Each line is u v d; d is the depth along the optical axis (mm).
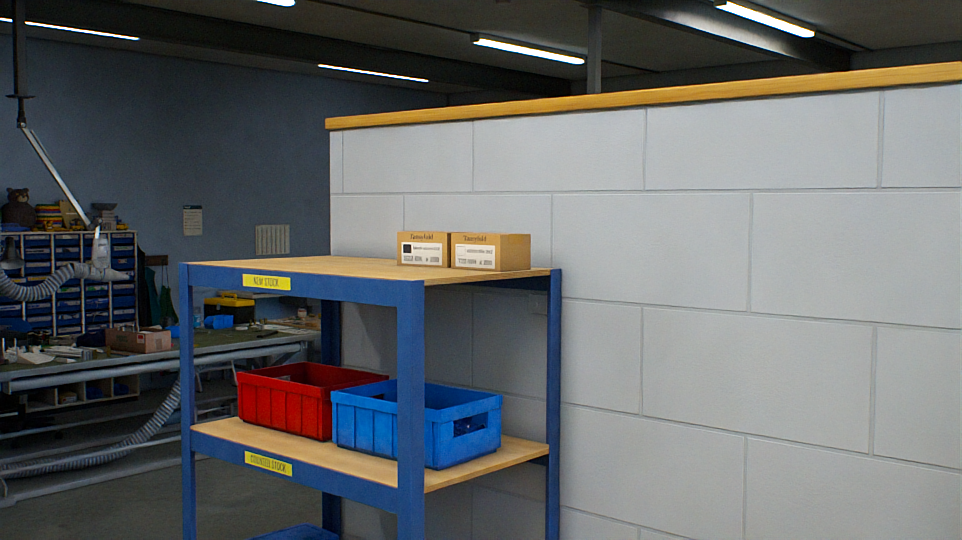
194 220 9390
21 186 8117
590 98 1936
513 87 10053
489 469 1867
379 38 8119
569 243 1999
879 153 1576
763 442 1734
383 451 1917
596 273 1958
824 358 1652
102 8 6621
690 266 1815
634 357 1907
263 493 5845
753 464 1749
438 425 1820
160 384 9193
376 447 1929
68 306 8078
